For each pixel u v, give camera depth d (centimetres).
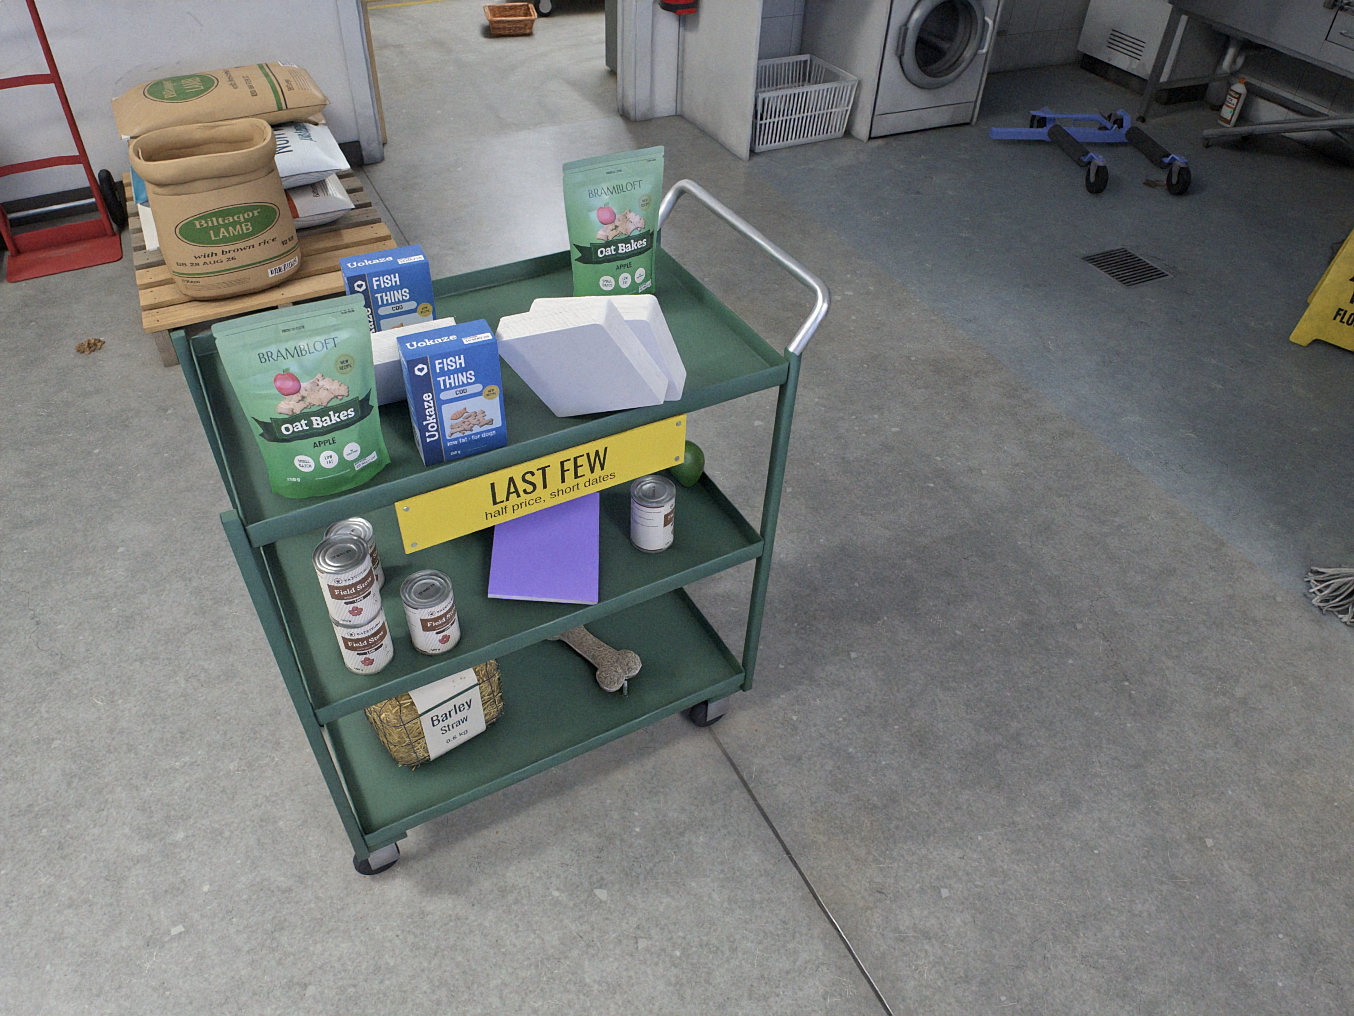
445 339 110.4
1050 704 199.2
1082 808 181.0
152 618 206.4
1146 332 313.8
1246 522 244.7
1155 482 255.4
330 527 143.7
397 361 113.1
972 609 218.5
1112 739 193.1
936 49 437.3
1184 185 393.4
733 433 263.5
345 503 109.3
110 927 155.9
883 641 210.5
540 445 118.9
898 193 386.2
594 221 135.9
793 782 183.4
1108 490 252.0
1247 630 216.6
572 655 184.9
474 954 156.4
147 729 185.4
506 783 162.4
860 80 415.4
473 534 158.9
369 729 170.3
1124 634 214.5
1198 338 312.7
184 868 164.6
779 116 432.5
